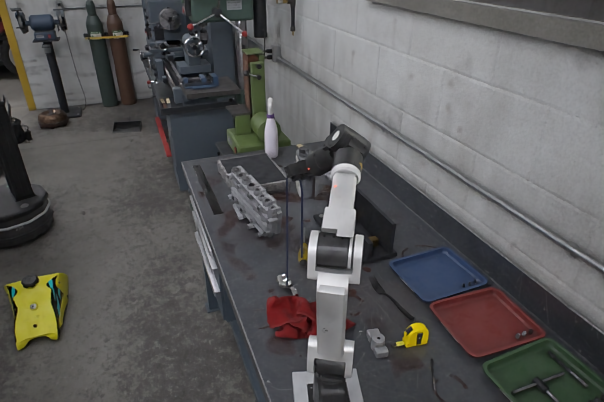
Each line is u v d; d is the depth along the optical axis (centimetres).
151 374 211.9
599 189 101.3
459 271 139.7
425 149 160.0
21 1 492.6
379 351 110.0
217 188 187.6
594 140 100.4
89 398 200.6
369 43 183.2
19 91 614.2
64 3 507.4
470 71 132.6
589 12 101.1
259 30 279.7
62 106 524.0
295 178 106.3
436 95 149.1
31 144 453.2
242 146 226.6
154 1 434.3
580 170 104.9
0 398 200.5
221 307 189.0
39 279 240.0
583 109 101.6
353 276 76.3
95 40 517.2
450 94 142.5
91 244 303.2
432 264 142.7
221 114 350.1
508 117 122.2
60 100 520.4
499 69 122.3
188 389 204.8
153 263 285.4
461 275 138.0
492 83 125.6
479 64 128.8
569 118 105.2
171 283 268.6
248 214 157.9
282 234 158.0
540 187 116.5
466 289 129.7
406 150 171.4
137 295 259.4
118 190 369.4
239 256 146.9
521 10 112.6
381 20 172.0
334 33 211.1
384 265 142.9
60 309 242.1
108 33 524.0
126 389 204.7
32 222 299.6
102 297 257.9
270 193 182.7
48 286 239.7
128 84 552.1
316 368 91.2
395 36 165.2
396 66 168.0
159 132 442.4
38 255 292.4
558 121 108.1
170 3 439.8
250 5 267.5
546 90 109.7
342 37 204.3
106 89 545.3
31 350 224.2
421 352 112.5
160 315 245.5
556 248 115.0
